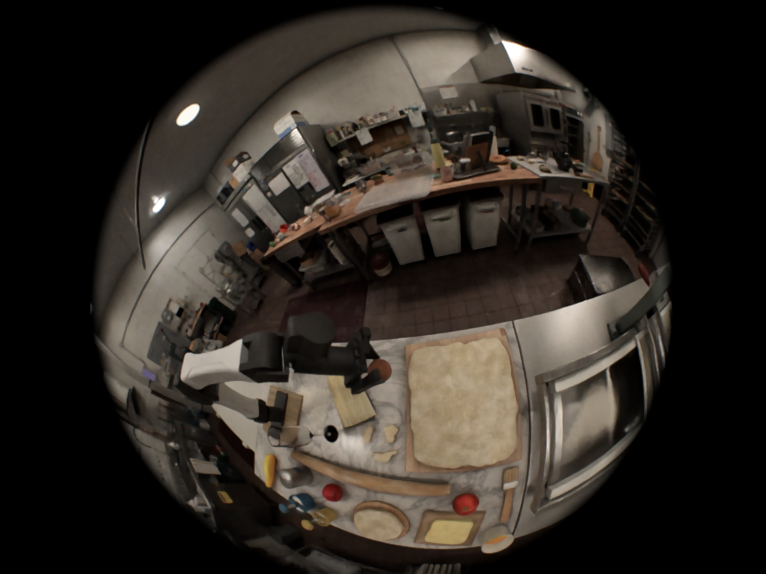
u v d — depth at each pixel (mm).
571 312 304
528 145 1261
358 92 1521
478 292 1413
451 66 861
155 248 1367
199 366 167
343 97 1588
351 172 2320
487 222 1284
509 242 1552
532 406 249
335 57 799
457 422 289
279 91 1196
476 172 946
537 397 255
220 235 3286
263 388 641
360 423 397
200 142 924
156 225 1276
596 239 938
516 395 277
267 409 434
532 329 352
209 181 2393
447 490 191
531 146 1231
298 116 1437
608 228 831
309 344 206
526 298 1169
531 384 281
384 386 442
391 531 135
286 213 2725
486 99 1267
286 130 1480
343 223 1220
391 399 413
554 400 199
